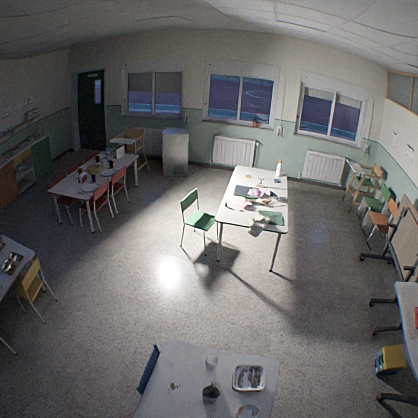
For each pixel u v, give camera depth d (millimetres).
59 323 2339
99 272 3075
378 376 1847
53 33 2033
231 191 3599
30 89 4155
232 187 3696
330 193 5169
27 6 1135
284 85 4586
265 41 4231
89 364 2009
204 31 4357
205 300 2868
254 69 4579
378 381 1795
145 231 3825
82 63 5100
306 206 4673
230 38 4344
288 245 3738
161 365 1563
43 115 4991
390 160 4005
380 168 4488
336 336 2440
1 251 2274
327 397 1783
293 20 2214
